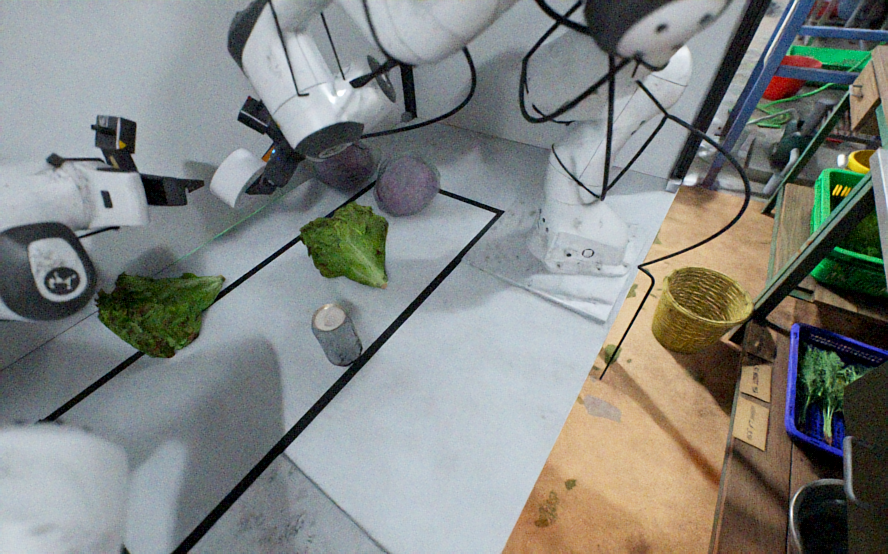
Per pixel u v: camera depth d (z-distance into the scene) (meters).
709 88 0.807
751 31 0.695
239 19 0.414
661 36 0.260
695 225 1.956
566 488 1.162
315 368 0.655
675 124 0.886
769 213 1.982
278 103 0.449
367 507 0.502
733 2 0.706
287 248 0.884
